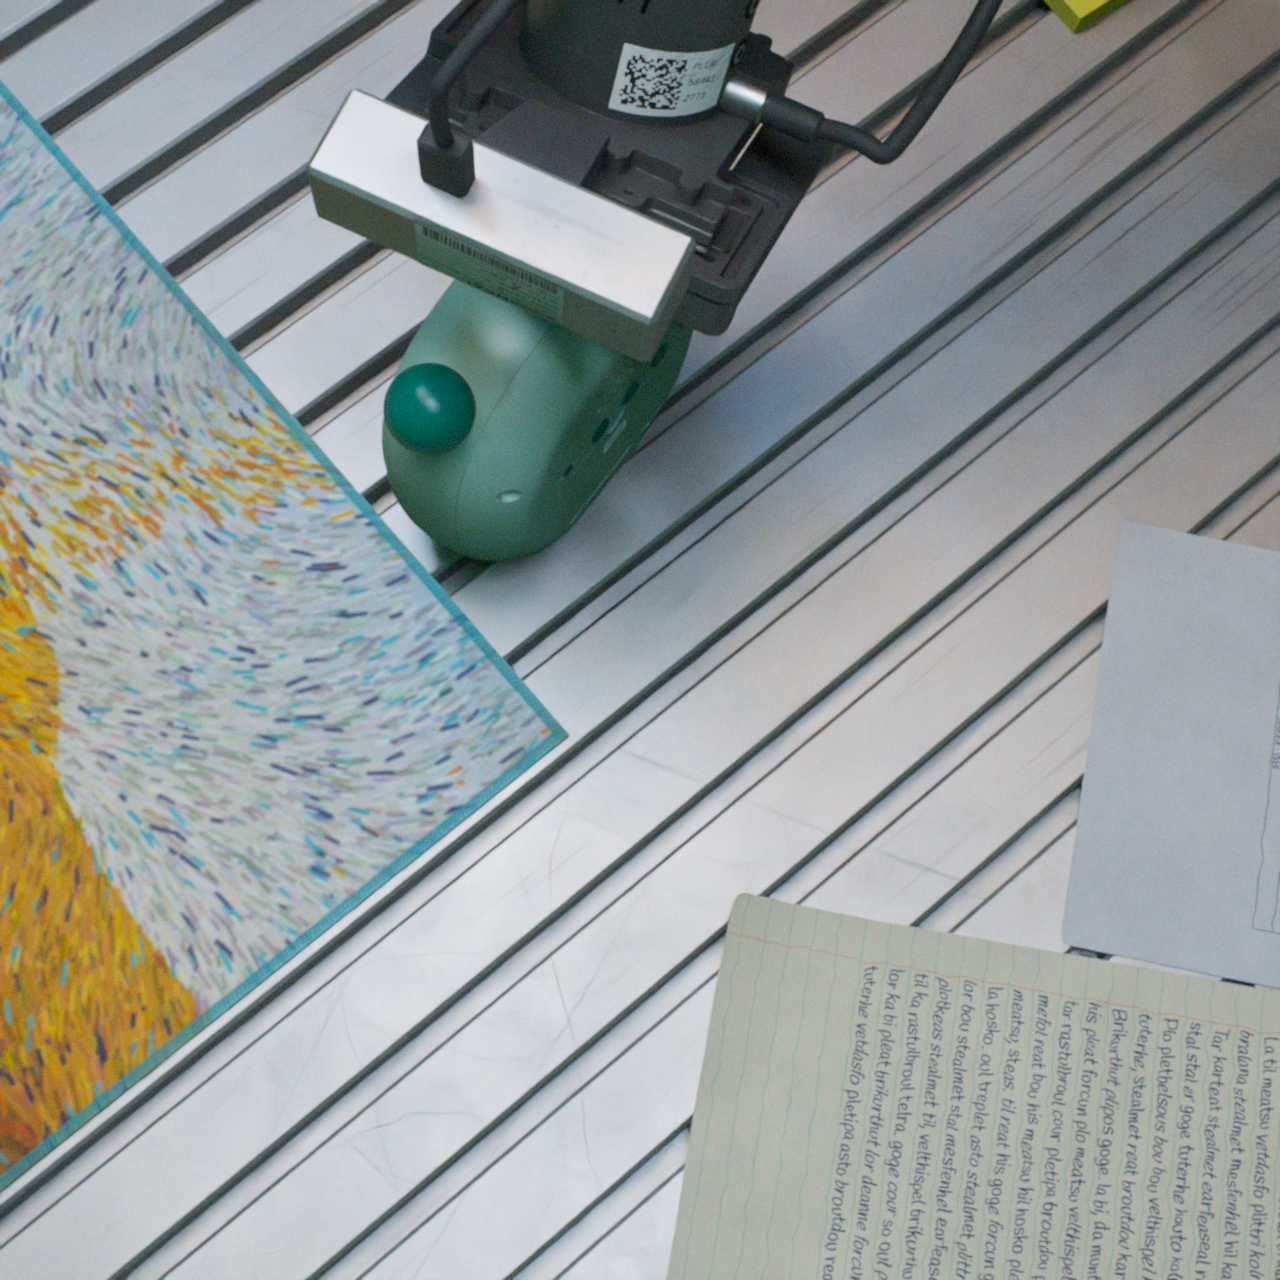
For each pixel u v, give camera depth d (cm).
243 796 67.9
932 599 70.9
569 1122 64.9
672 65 52.6
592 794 68.4
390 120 49.5
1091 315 74.6
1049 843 68.3
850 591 70.9
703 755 68.9
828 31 78.6
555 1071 65.5
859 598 70.8
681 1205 64.0
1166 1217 64.2
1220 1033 66.1
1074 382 73.7
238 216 75.4
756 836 68.0
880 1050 65.7
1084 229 77.1
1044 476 72.5
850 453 72.6
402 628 69.9
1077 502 73.5
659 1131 64.8
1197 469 72.7
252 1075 65.1
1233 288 75.1
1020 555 72.8
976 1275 63.5
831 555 72.6
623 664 69.9
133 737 68.5
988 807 68.5
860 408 74.5
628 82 52.9
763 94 54.6
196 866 67.1
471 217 48.9
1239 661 70.3
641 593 70.7
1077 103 78.9
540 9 53.3
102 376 72.8
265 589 70.3
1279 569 71.4
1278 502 72.3
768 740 69.4
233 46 77.6
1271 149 77.1
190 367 73.0
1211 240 76.4
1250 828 68.4
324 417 74.0
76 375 72.8
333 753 68.4
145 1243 63.4
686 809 68.7
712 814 69.5
